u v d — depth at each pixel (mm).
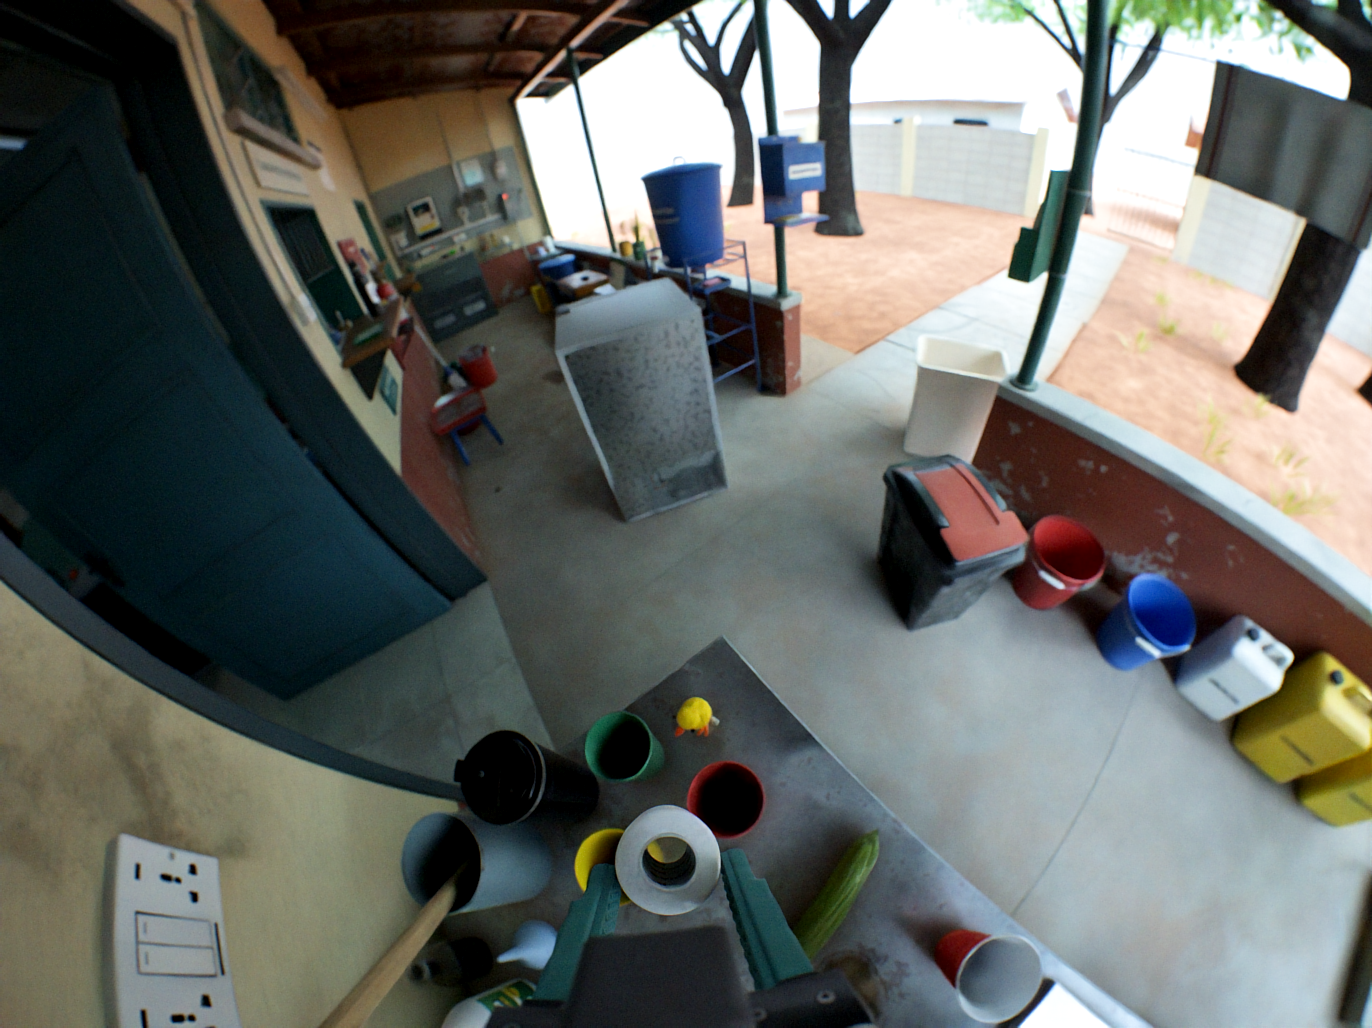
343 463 997
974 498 979
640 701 479
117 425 454
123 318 398
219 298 590
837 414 2118
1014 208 6157
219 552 778
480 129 3465
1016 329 2648
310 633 1094
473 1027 126
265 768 216
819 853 321
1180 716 728
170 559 658
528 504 1901
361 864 240
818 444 1960
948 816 777
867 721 1025
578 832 357
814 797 368
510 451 2259
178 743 139
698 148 12186
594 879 115
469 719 1126
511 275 4590
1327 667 364
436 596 1390
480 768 285
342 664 1232
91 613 107
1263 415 1439
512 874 263
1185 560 839
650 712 467
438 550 1362
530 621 1413
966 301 3092
